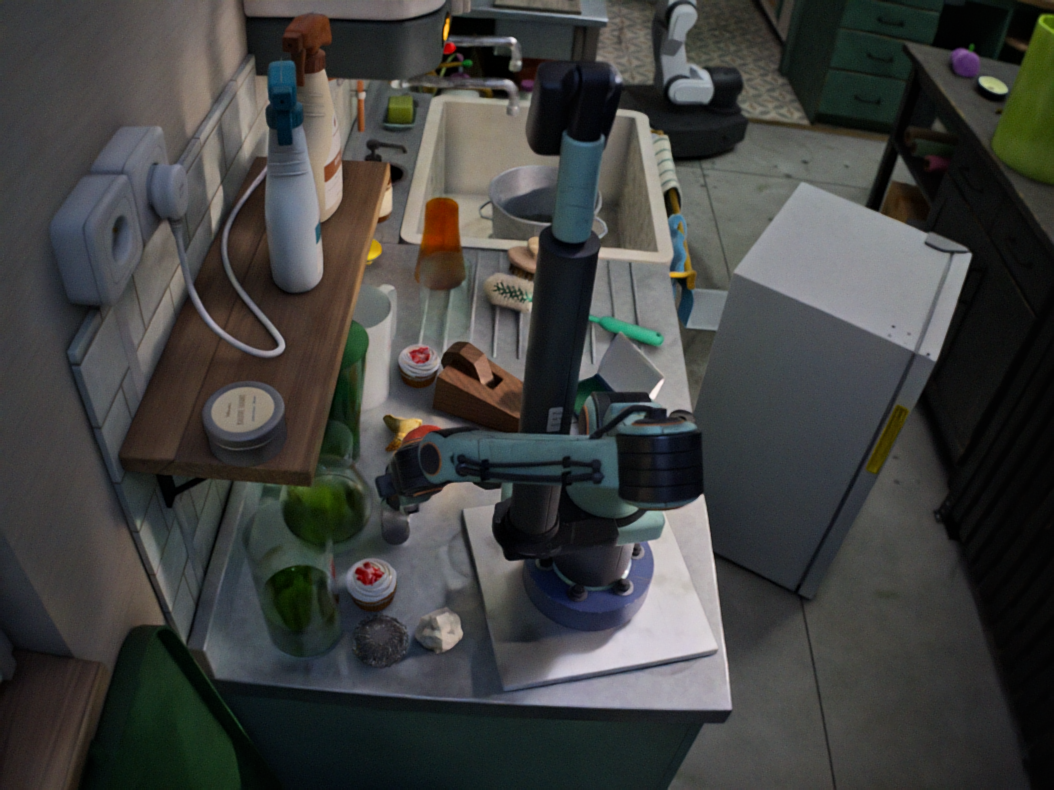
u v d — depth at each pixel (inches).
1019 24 172.14
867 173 158.17
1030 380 83.47
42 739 26.01
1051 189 89.24
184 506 39.17
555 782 49.72
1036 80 84.82
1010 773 77.08
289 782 51.08
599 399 38.51
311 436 32.57
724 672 44.62
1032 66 84.84
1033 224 84.55
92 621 29.97
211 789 39.00
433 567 47.80
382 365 58.54
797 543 86.42
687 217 140.31
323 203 41.42
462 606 46.23
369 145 65.79
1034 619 78.64
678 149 150.18
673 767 48.41
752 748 78.39
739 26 205.93
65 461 27.51
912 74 117.56
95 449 29.93
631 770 48.44
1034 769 77.38
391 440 53.99
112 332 29.90
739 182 150.09
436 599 46.39
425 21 43.67
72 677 27.78
